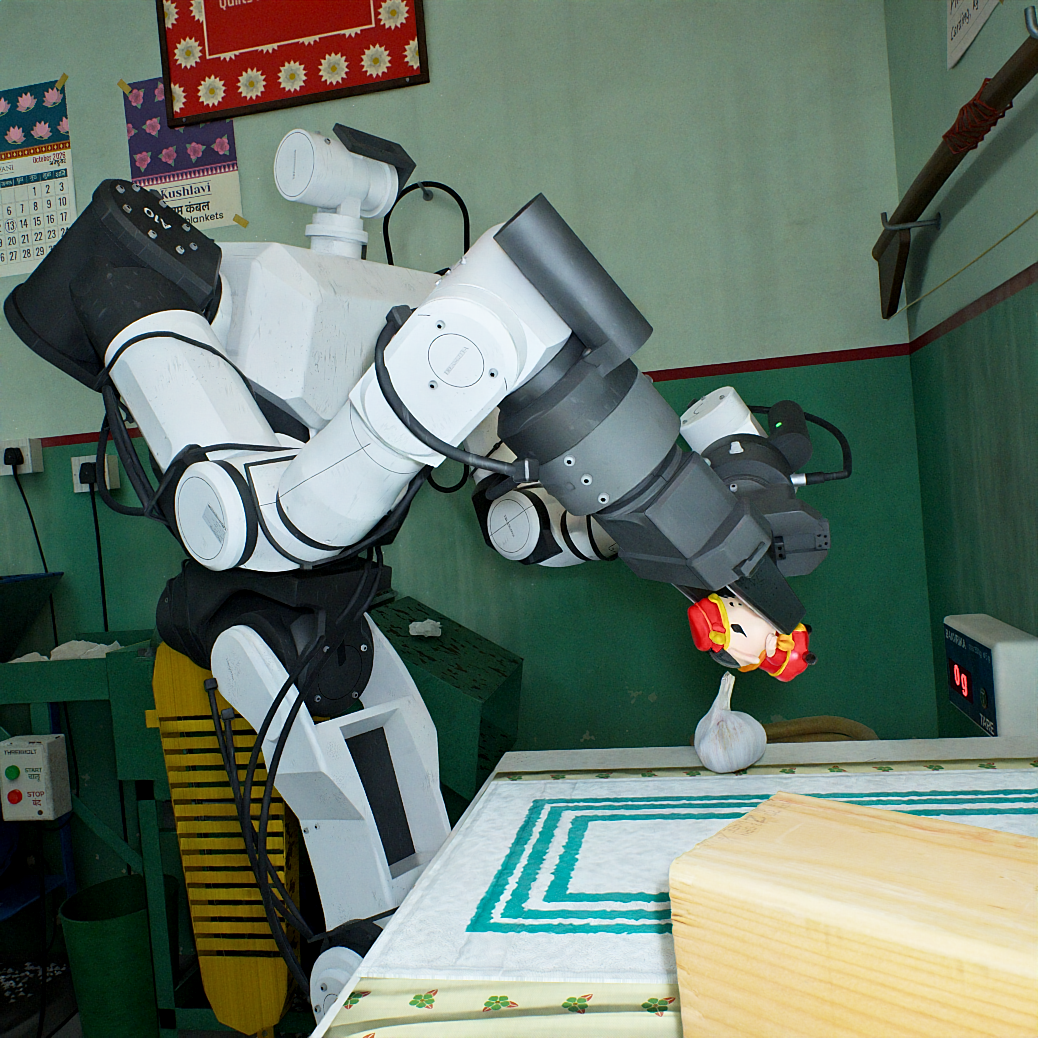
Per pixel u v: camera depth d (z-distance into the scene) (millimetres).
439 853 582
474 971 427
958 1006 256
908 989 265
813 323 1930
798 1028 292
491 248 508
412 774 970
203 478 623
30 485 2301
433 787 954
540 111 2022
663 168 1976
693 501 520
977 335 1456
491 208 2051
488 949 447
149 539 2244
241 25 2137
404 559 2121
